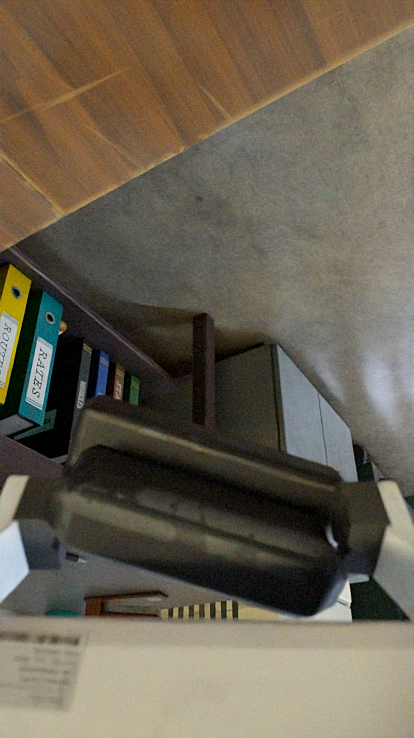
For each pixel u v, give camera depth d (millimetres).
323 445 1714
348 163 1174
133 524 125
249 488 154
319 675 93
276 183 1216
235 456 153
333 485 154
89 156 265
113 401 156
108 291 1498
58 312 1221
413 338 1664
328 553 131
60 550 142
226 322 1605
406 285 1478
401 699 90
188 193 1238
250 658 96
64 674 93
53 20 216
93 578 1046
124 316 1583
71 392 1256
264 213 1283
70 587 1102
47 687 91
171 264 1416
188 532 127
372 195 1241
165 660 95
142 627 101
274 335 1654
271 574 127
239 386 1618
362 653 97
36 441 1235
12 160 267
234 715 88
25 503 138
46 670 93
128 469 143
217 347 1702
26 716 88
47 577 1041
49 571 1007
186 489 143
